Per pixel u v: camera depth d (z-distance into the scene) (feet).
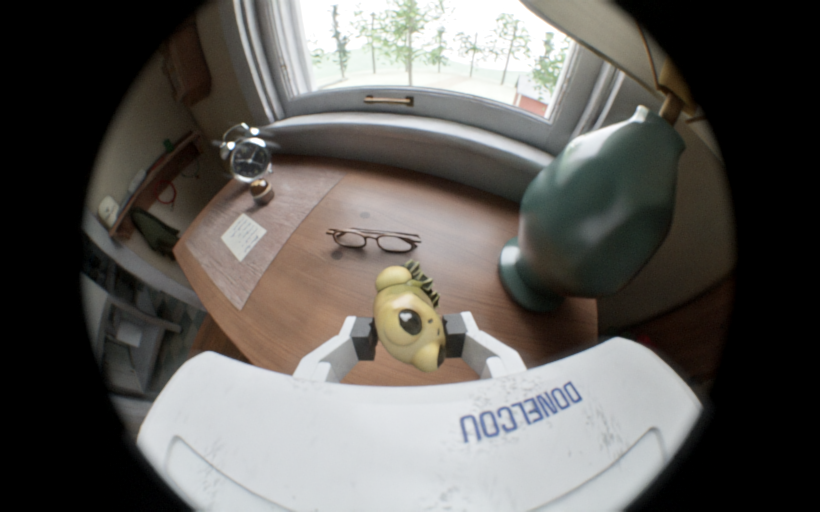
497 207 1.032
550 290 0.541
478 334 0.243
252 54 0.614
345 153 1.332
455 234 0.919
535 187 0.468
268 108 1.101
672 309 0.838
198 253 0.851
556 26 0.180
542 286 0.568
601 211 0.273
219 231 0.949
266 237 0.907
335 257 0.846
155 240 1.199
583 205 0.309
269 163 1.168
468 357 0.254
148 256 1.262
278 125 1.154
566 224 0.360
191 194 1.901
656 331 0.975
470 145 0.869
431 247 0.877
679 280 0.623
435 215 0.982
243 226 0.956
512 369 0.174
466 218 0.976
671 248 0.578
